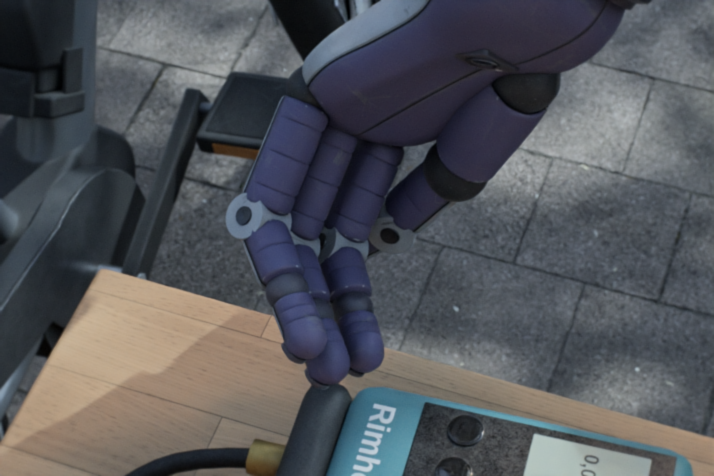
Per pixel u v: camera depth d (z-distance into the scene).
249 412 0.657
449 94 0.553
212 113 1.404
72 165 1.369
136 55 1.963
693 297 1.714
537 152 1.848
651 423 0.649
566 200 1.802
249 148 1.375
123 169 1.455
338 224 0.589
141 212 1.445
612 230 1.774
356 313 0.575
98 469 0.642
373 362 0.569
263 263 0.548
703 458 0.638
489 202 1.803
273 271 0.546
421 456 0.589
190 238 1.782
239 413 0.657
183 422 0.655
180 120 1.412
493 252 1.759
